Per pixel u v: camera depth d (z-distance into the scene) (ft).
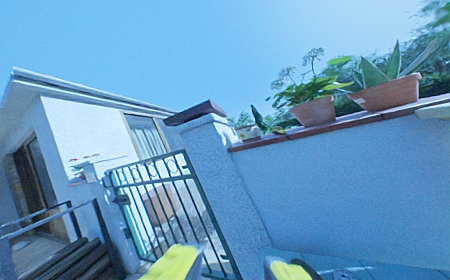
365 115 0.899
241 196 1.229
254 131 1.296
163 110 7.764
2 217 5.751
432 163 0.754
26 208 5.647
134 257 2.313
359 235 0.925
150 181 1.976
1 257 1.395
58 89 3.493
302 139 1.010
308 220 1.051
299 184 1.052
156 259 2.144
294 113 1.242
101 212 2.296
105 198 2.333
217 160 1.298
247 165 1.220
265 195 1.175
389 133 0.812
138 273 2.204
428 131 0.746
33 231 5.549
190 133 1.404
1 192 5.990
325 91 0.965
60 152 3.179
